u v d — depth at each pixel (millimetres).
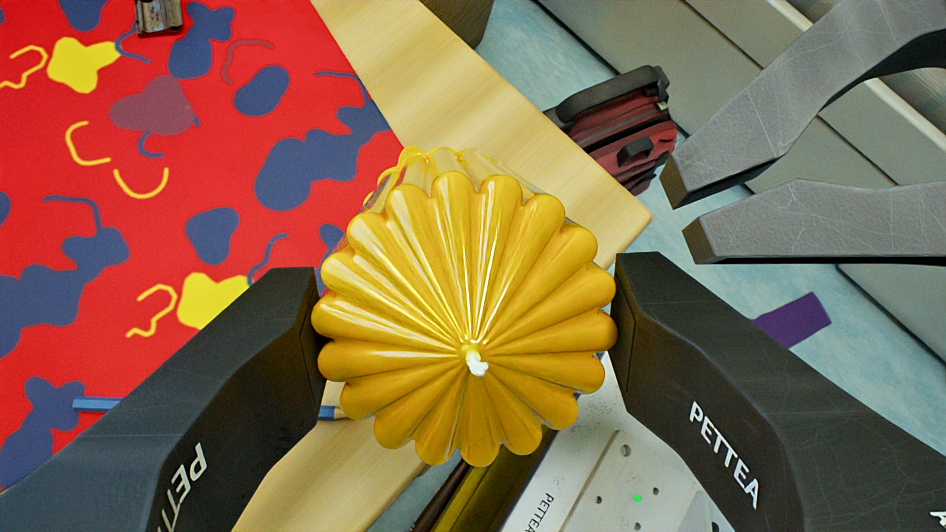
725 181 130
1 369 324
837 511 78
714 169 127
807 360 1053
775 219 124
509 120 400
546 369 121
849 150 905
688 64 1007
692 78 1022
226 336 112
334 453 335
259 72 386
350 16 406
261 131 376
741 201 125
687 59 1001
